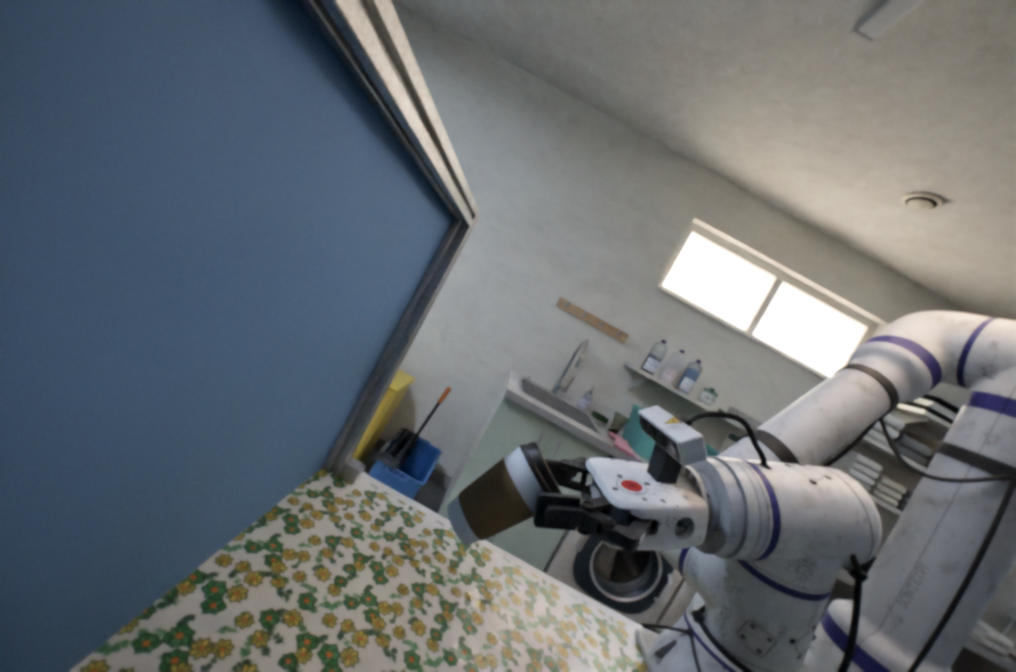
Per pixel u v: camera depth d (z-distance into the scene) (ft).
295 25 0.839
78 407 0.816
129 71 0.608
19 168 0.545
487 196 8.178
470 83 8.099
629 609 6.213
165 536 1.377
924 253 6.982
